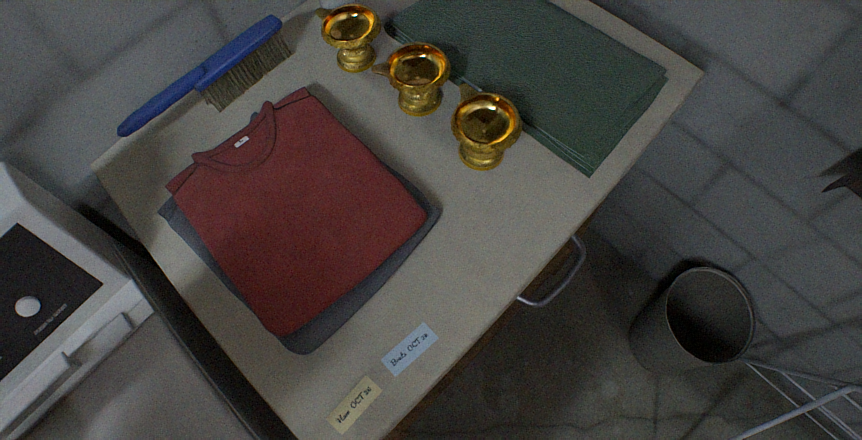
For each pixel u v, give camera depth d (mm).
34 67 500
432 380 505
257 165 597
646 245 1369
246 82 679
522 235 571
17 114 517
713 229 1106
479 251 565
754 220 982
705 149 962
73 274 484
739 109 830
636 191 1238
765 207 934
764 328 1191
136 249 835
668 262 1341
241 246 544
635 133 627
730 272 1158
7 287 433
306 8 755
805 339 1088
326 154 596
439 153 623
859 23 572
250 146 613
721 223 1071
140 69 619
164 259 575
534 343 1399
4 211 404
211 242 548
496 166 611
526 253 561
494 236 572
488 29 689
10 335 458
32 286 454
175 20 612
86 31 524
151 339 517
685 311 1361
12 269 430
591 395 1327
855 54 603
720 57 788
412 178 609
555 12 701
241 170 595
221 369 590
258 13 713
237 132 625
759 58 730
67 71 536
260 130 623
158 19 591
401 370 510
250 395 610
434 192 600
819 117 712
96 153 646
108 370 502
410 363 513
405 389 502
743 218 1004
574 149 593
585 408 1313
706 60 815
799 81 700
